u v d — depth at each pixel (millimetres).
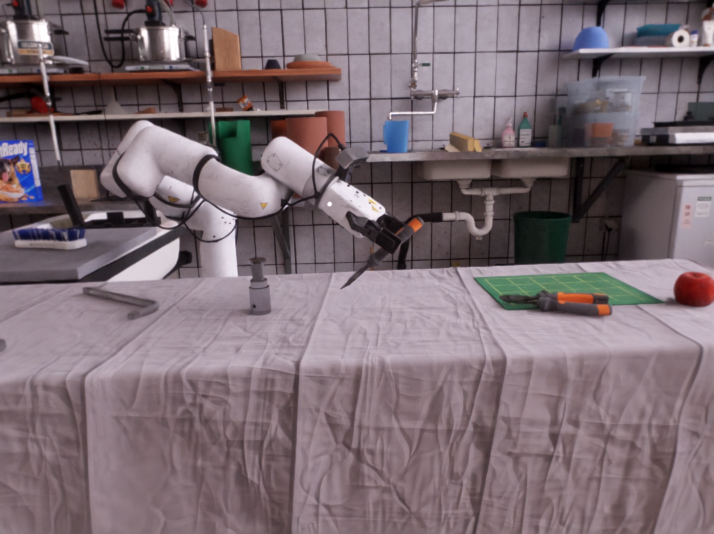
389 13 2931
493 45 2988
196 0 2802
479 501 792
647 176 2928
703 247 2707
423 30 2957
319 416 737
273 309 967
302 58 2758
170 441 729
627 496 802
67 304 1028
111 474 733
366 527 786
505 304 955
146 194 1004
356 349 774
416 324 873
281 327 874
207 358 752
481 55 3000
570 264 1225
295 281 1150
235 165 2619
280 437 734
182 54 2731
